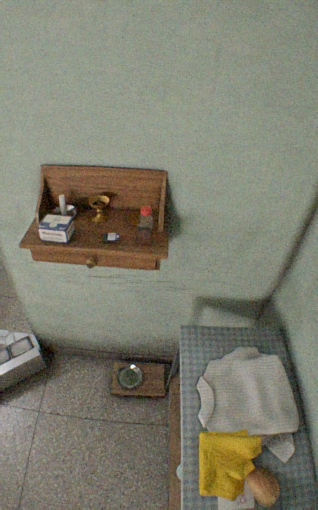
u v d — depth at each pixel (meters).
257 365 1.016
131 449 1.447
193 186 0.982
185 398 0.968
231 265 1.242
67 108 0.798
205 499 0.699
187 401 0.959
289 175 0.926
